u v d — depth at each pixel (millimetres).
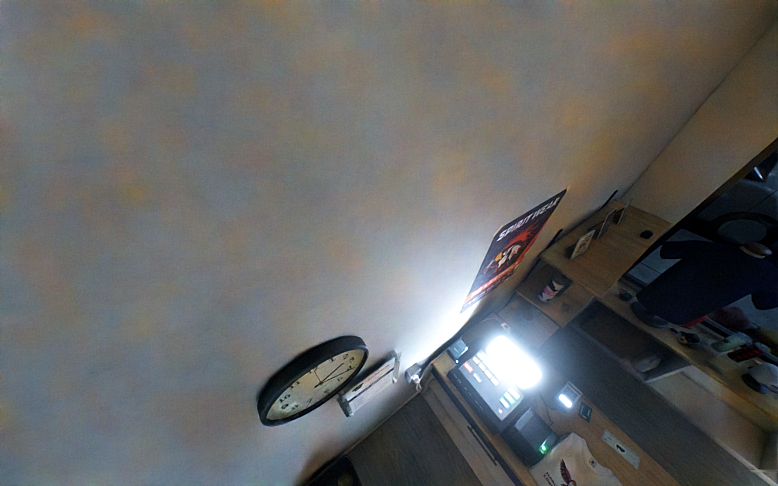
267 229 303
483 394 1282
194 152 215
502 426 1204
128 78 169
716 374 1797
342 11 214
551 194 892
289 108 236
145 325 287
